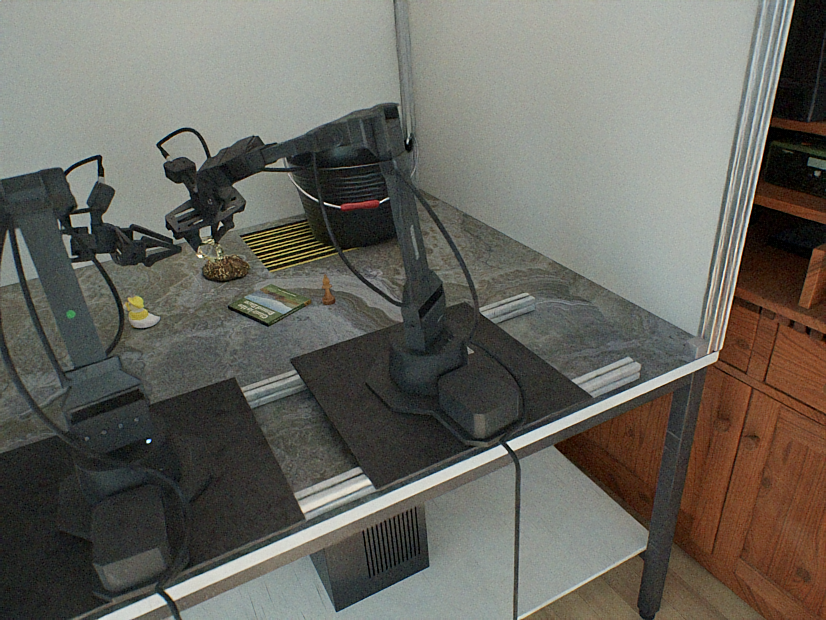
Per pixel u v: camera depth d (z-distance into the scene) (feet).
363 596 4.476
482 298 4.522
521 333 4.079
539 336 4.032
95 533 2.496
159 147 3.843
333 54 5.810
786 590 4.529
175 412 3.435
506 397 3.041
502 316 4.209
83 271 5.494
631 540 4.753
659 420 5.150
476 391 3.100
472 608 4.368
